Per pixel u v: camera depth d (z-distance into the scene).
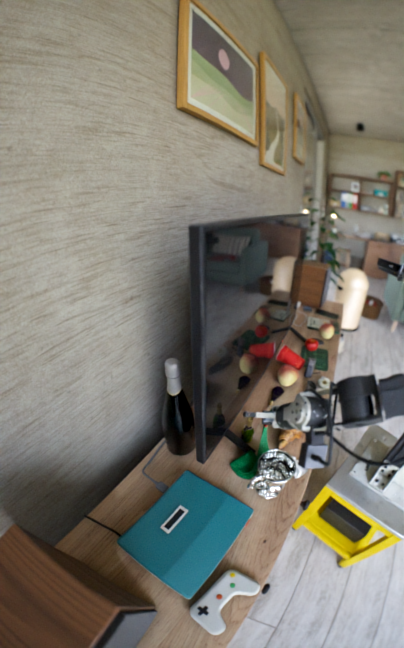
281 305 0.878
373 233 4.237
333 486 0.596
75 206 0.417
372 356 1.955
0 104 0.218
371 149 3.542
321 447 0.350
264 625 0.446
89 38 0.265
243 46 0.694
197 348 0.408
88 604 0.150
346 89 1.919
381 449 0.672
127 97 0.411
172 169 0.617
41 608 0.127
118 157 0.460
